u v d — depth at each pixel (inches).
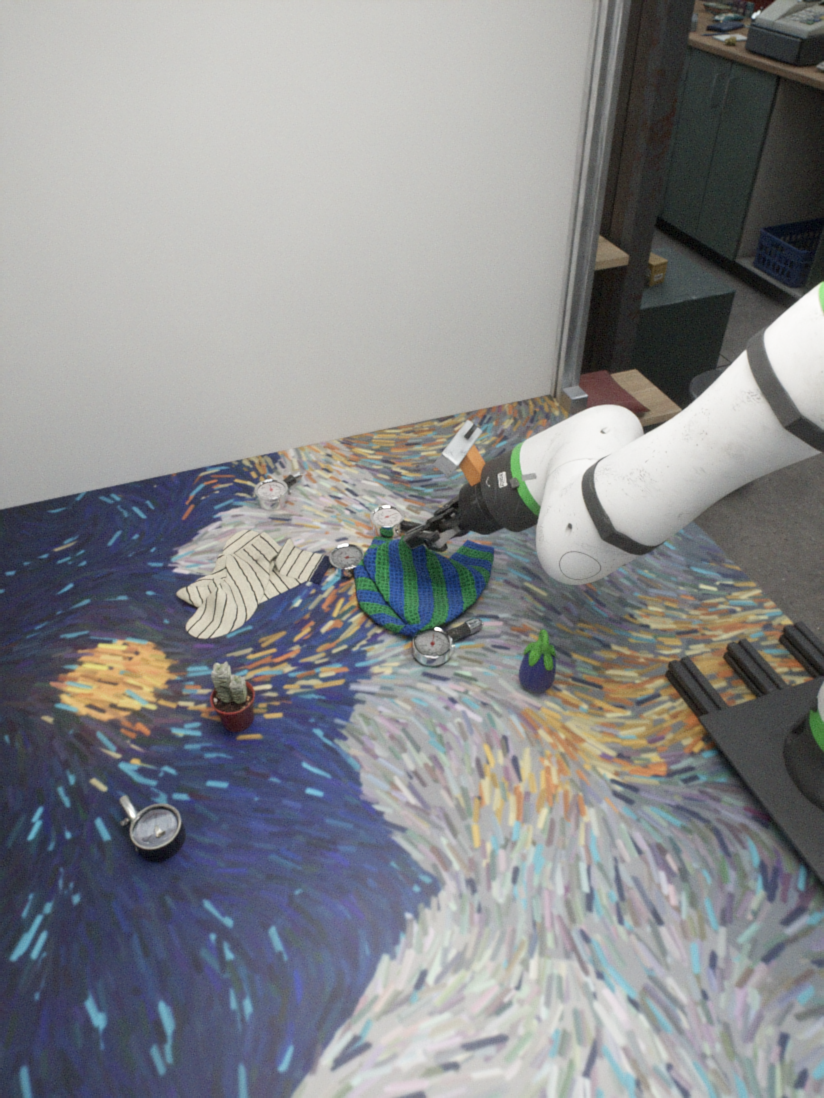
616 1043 30.68
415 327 56.95
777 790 36.86
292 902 34.81
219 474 57.48
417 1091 29.61
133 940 33.72
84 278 47.58
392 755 40.18
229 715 39.98
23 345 48.76
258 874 35.75
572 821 37.44
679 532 52.26
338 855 36.36
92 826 37.55
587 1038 30.82
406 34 45.36
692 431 29.26
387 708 42.29
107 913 34.56
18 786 39.15
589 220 54.99
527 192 53.56
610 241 99.94
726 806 37.90
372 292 54.23
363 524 53.25
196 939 33.72
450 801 38.27
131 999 32.04
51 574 50.10
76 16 39.96
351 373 57.49
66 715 42.21
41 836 37.22
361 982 32.40
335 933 33.83
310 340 54.86
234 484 56.60
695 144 159.34
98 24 40.45
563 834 36.97
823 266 141.05
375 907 34.61
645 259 97.91
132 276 48.42
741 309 150.53
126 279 48.41
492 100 49.16
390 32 45.03
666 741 40.58
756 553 101.33
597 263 93.84
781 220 155.13
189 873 35.83
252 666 44.49
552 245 56.60
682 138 162.41
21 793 38.87
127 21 40.76
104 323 49.57
